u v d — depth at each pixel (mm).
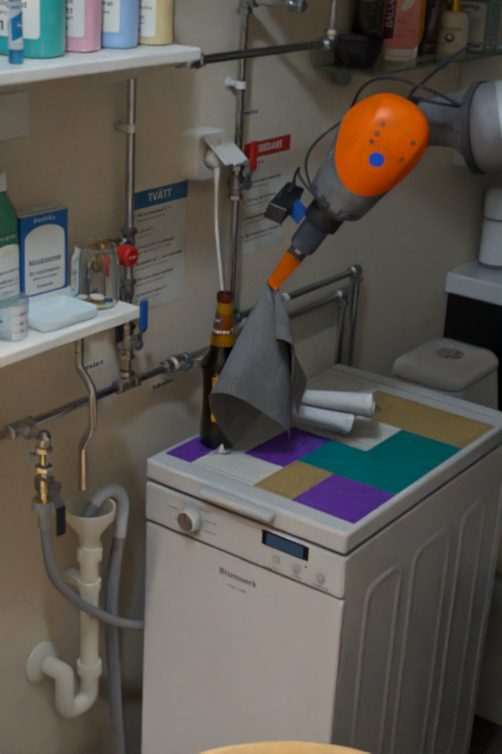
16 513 2012
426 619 2260
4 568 2023
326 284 2553
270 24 2228
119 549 2160
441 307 3108
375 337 2863
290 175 2406
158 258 2140
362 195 1898
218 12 2101
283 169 2380
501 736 2838
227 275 2321
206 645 2163
